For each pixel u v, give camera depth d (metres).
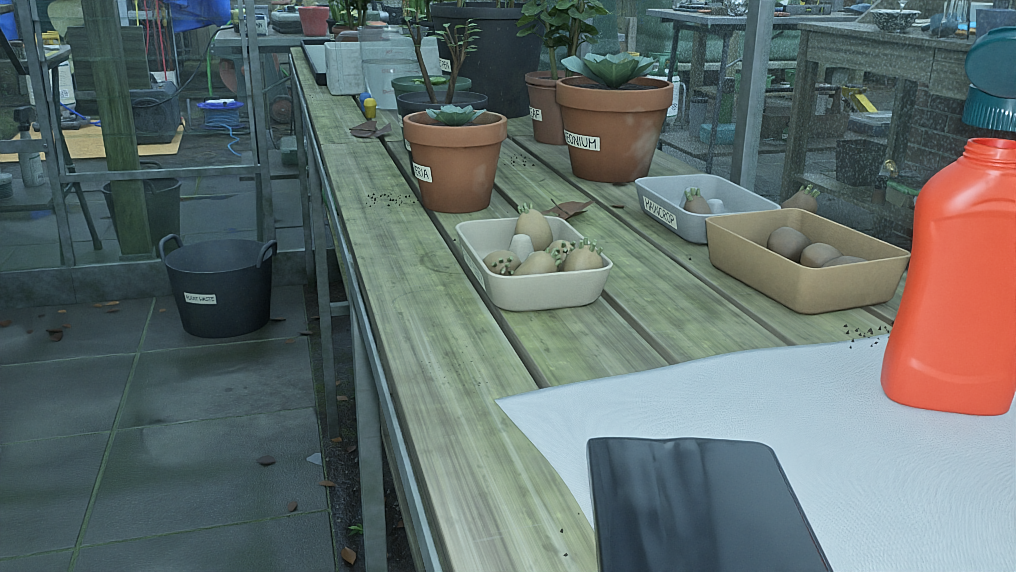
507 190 1.040
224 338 2.509
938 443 0.503
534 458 0.483
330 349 1.908
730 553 0.382
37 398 2.157
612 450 0.463
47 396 2.168
